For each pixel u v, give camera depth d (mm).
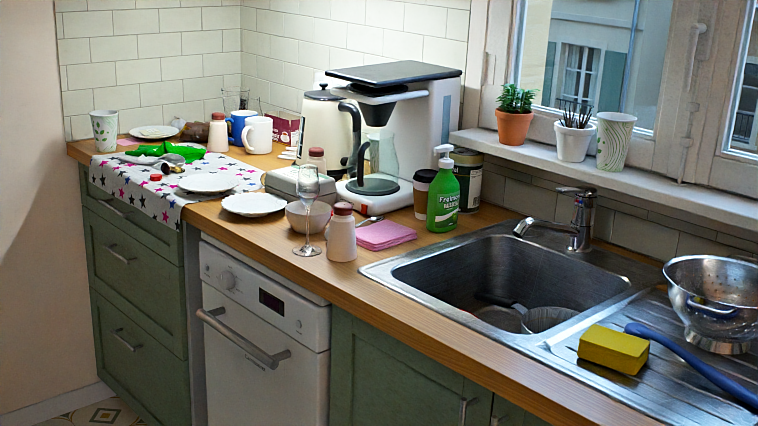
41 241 2320
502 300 1617
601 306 1387
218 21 2521
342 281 1447
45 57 2182
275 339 1642
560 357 1209
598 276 1558
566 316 1594
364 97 1710
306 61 2354
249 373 1755
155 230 2029
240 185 1962
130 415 2530
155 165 2069
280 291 1583
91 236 2361
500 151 1735
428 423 1366
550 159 1647
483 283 1725
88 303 2483
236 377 1804
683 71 1487
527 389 1128
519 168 1838
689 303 1175
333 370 1536
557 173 1634
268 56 2494
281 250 1575
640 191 1498
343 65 2232
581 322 1325
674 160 1523
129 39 2331
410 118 1864
